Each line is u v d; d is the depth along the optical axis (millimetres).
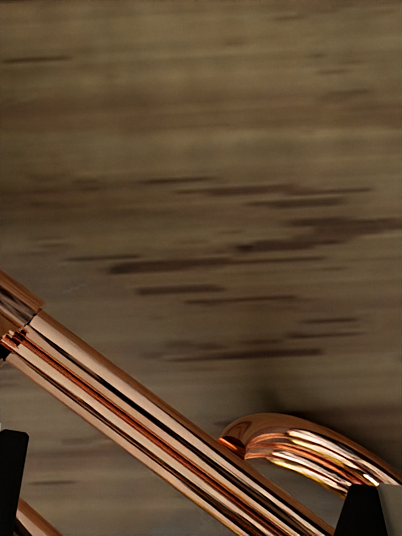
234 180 117
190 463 110
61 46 112
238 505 109
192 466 110
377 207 117
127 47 112
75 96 114
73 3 111
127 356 124
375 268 120
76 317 123
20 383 126
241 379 125
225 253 120
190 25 111
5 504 76
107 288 122
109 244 120
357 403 126
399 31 111
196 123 115
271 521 108
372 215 118
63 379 111
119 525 133
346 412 126
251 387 125
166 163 116
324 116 114
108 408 110
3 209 119
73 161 117
